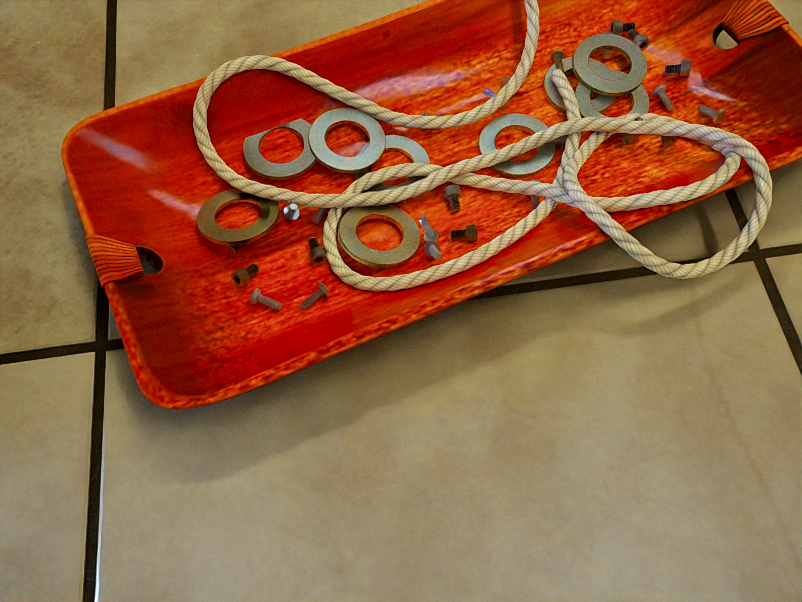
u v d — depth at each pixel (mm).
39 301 442
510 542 377
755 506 383
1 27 540
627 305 435
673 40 506
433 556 374
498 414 407
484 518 382
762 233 455
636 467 393
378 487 390
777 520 380
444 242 441
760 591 366
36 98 511
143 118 452
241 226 451
